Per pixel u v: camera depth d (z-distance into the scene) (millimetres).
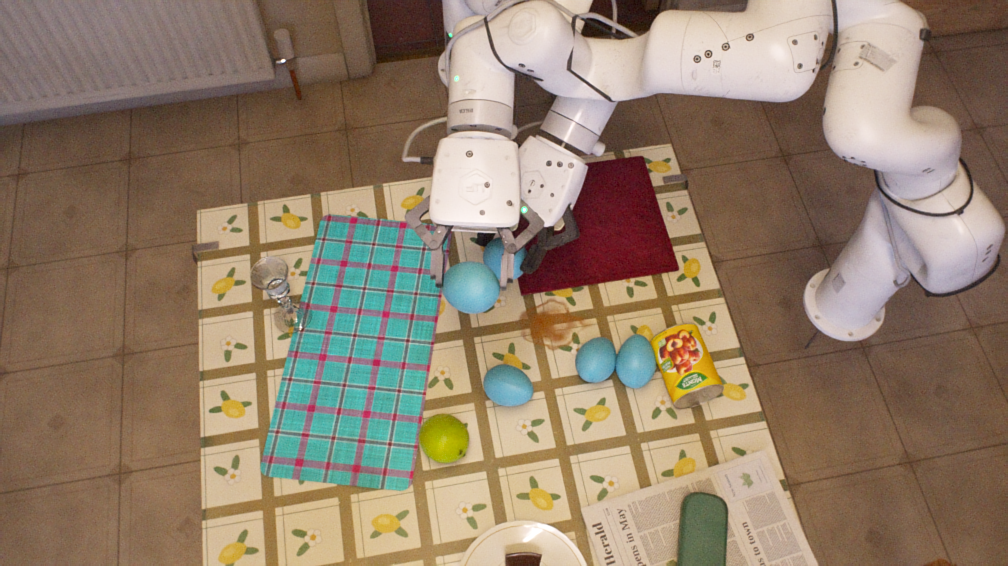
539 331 1329
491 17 948
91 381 2070
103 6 2051
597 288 1370
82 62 2192
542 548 1161
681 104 2523
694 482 1214
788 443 2032
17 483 1947
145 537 1897
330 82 2535
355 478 1212
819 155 2444
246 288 1355
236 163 2388
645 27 2664
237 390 1273
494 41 949
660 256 1393
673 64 871
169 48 2205
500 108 968
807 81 836
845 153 871
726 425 1264
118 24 2111
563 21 930
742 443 1249
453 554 1166
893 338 2170
